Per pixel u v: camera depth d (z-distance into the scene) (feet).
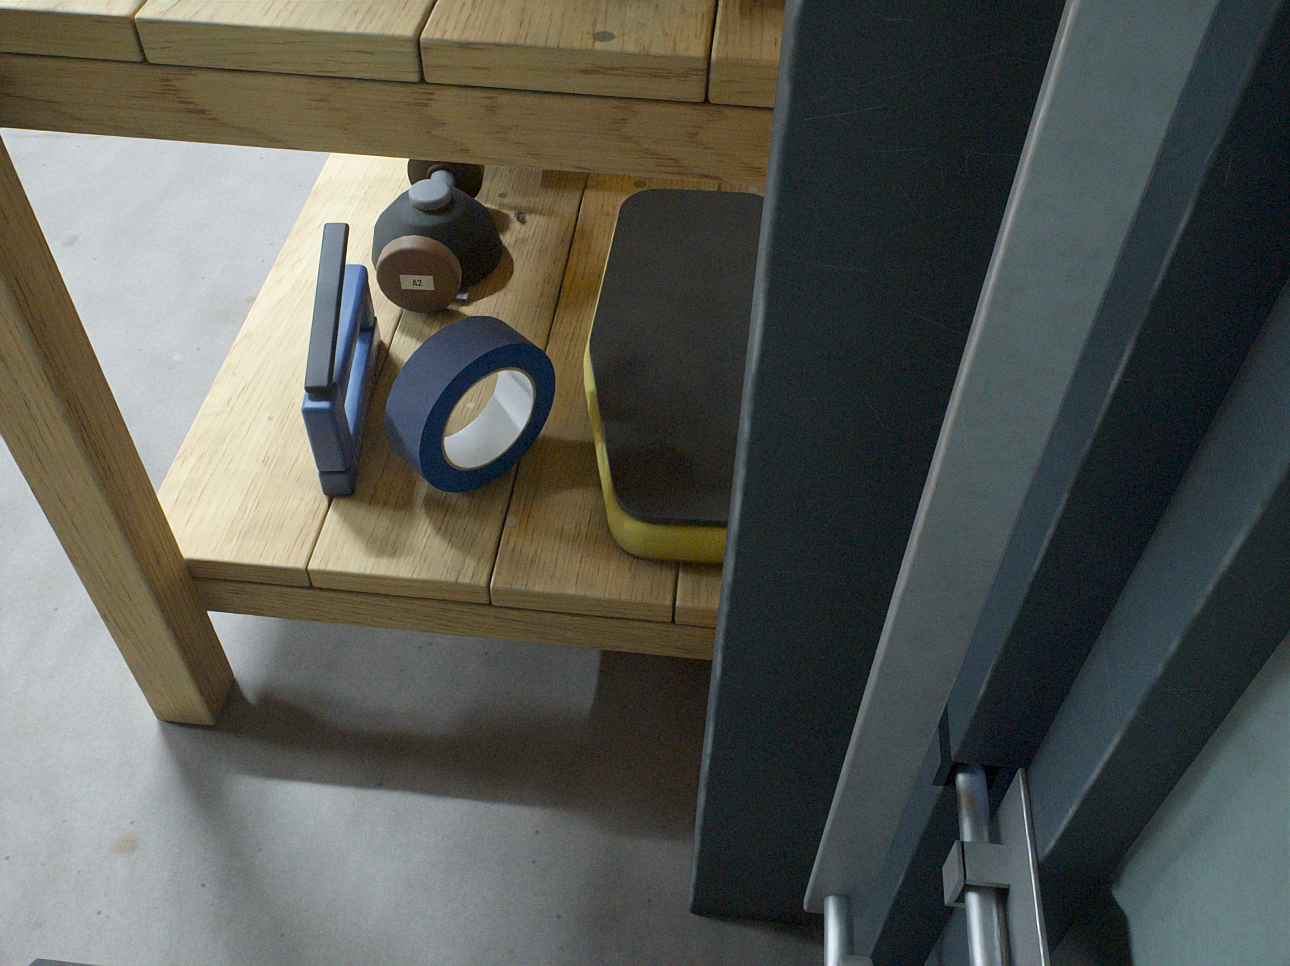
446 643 3.000
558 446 2.835
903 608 1.318
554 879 2.592
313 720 2.843
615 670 2.956
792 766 2.036
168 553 2.493
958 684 1.623
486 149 1.741
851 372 1.360
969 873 1.512
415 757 2.783
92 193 4.266
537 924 2.525
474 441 2.746
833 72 1.092
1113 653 1.238
